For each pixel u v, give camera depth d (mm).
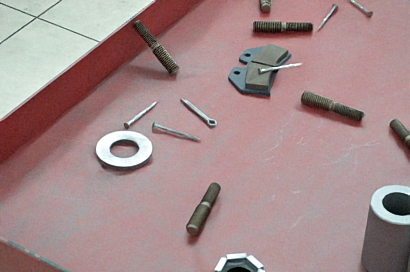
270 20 1132
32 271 822
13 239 882
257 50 1084
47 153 964
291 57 1083
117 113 1009
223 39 1104
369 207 837
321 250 879
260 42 1102
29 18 2605
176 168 952
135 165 948
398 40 1109
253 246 881
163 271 858
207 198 908
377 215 826
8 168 948
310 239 888
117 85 1042
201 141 981
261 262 868
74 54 2496
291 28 1111
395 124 990
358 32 1119
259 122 1003
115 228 894
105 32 2566
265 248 880
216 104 1022
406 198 846
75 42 2532
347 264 868
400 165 961
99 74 1040
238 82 1043
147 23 1083
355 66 1073
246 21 1130
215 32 1114
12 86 2399
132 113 1010
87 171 947
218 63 1072
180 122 1001
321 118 1009
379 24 1131
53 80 978
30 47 2513
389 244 832
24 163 953
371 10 1151
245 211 912
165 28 1117
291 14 1142
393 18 1140
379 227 829
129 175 944
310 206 918
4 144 948
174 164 956
